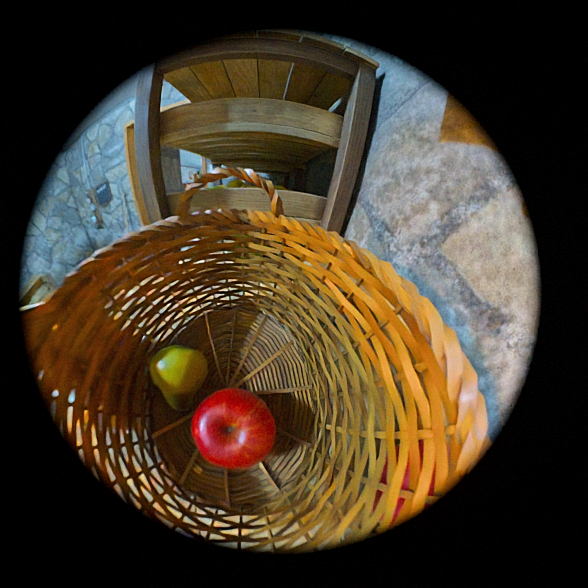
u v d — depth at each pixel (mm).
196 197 253
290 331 181
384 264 77
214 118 132
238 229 156
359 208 259
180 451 61
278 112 142
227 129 156
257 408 80
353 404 124
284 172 910
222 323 188
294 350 170
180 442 69
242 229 155
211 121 135
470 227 55
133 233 85
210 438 53
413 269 149
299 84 121
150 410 80
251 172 112
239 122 151
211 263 169
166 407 91
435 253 112
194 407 101
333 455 61
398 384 132
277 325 198
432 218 104
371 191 209
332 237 109
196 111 107
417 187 110
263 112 139
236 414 70
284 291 175
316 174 480
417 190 112
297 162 513
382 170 163
